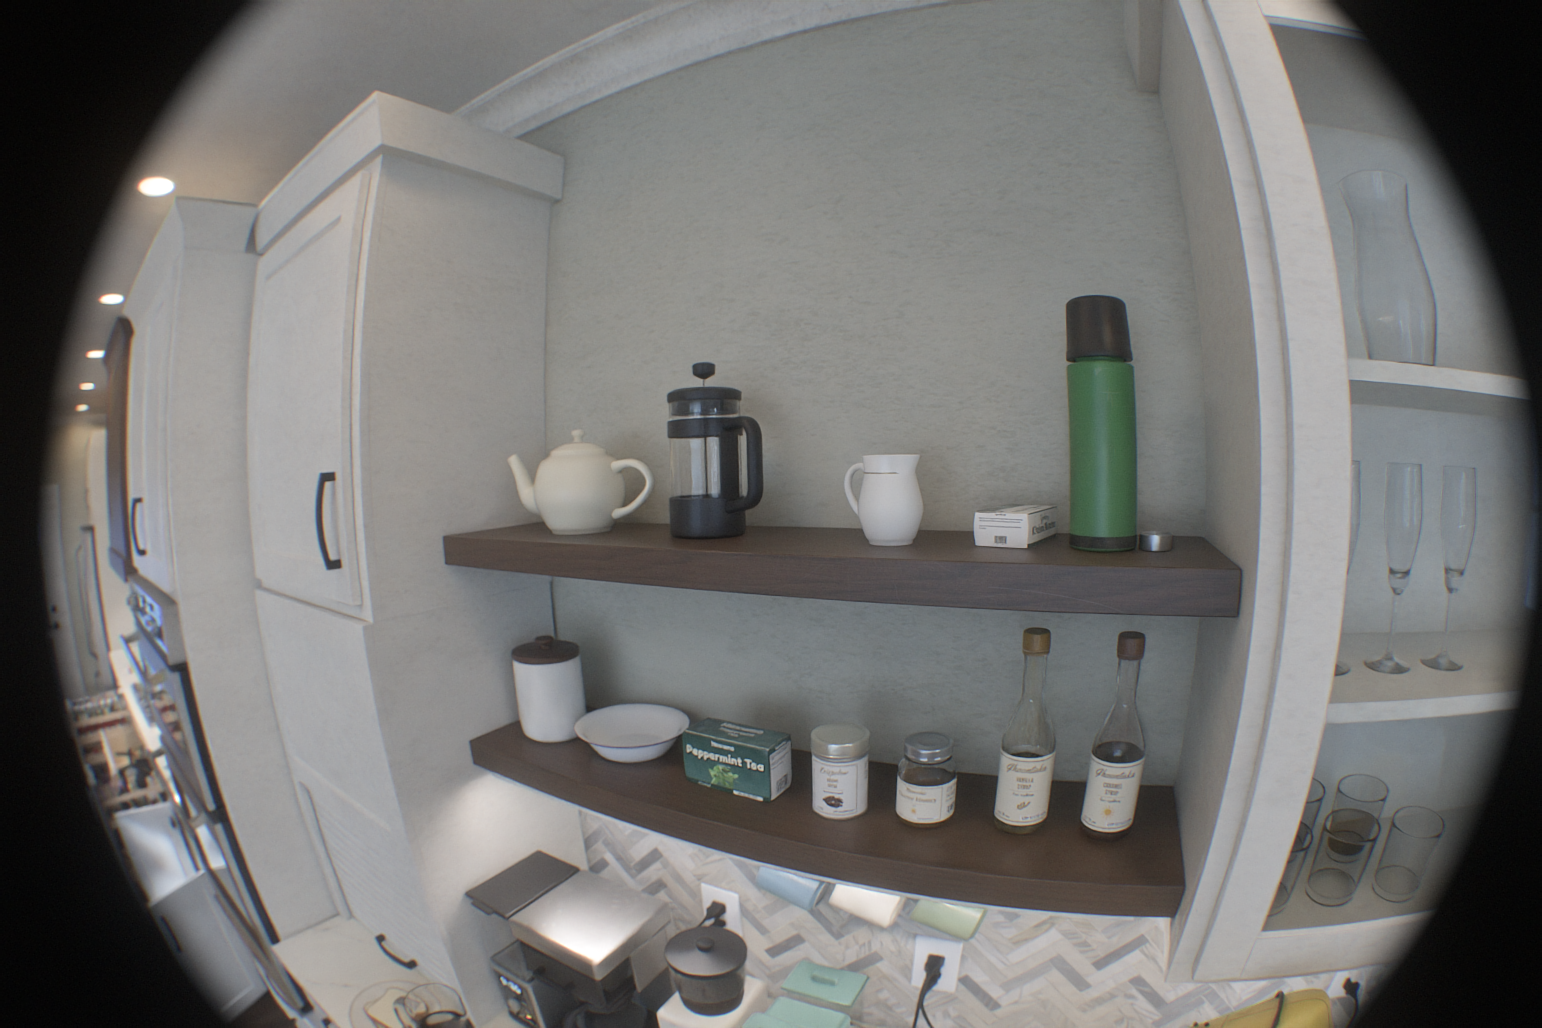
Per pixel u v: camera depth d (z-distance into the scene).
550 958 0.841
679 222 1.013
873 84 0.849
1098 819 0.667
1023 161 0.776
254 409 0.999
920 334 0.870
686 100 0.986
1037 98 0.751
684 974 0.810
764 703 1.030
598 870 1.245
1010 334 0.818
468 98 1.101
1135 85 0.685
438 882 0.904
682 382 1.037
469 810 0.989
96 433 2.571
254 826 0.997
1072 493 0.671
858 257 0.894
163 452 0.882
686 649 1.084
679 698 1.101
